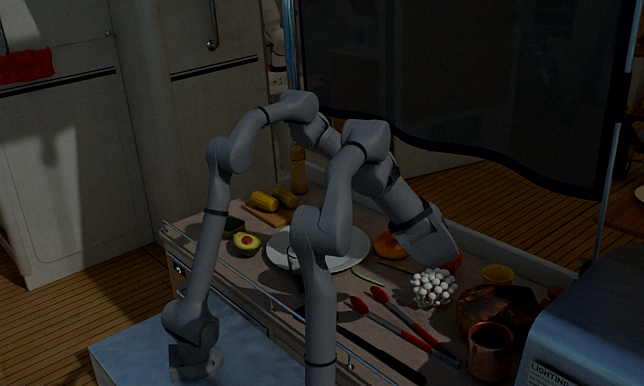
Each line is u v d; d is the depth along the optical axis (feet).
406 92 5.192
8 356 8.776
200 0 9.276
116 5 9.430
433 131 5.114
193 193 10.277
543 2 4.040
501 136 4.775
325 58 5.918
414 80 5.058
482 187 12.953
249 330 4.408
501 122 4.735
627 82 3.752
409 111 5.225
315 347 2.807
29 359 8.690
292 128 4.429
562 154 4.218
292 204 5.947
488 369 3.693
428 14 4.735
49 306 9.851
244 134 3.833
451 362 3.935
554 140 4.233
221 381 3.949
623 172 12.724
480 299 4.073
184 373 3.969
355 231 5.499
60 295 10.121
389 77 5.477
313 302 2.747
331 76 5.959
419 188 13.078
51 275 10.431
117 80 10.133
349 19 5.606
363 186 3.339
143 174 10.915
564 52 3.968
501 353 3.638
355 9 5.536
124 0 9.144
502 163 4.842
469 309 4.038
